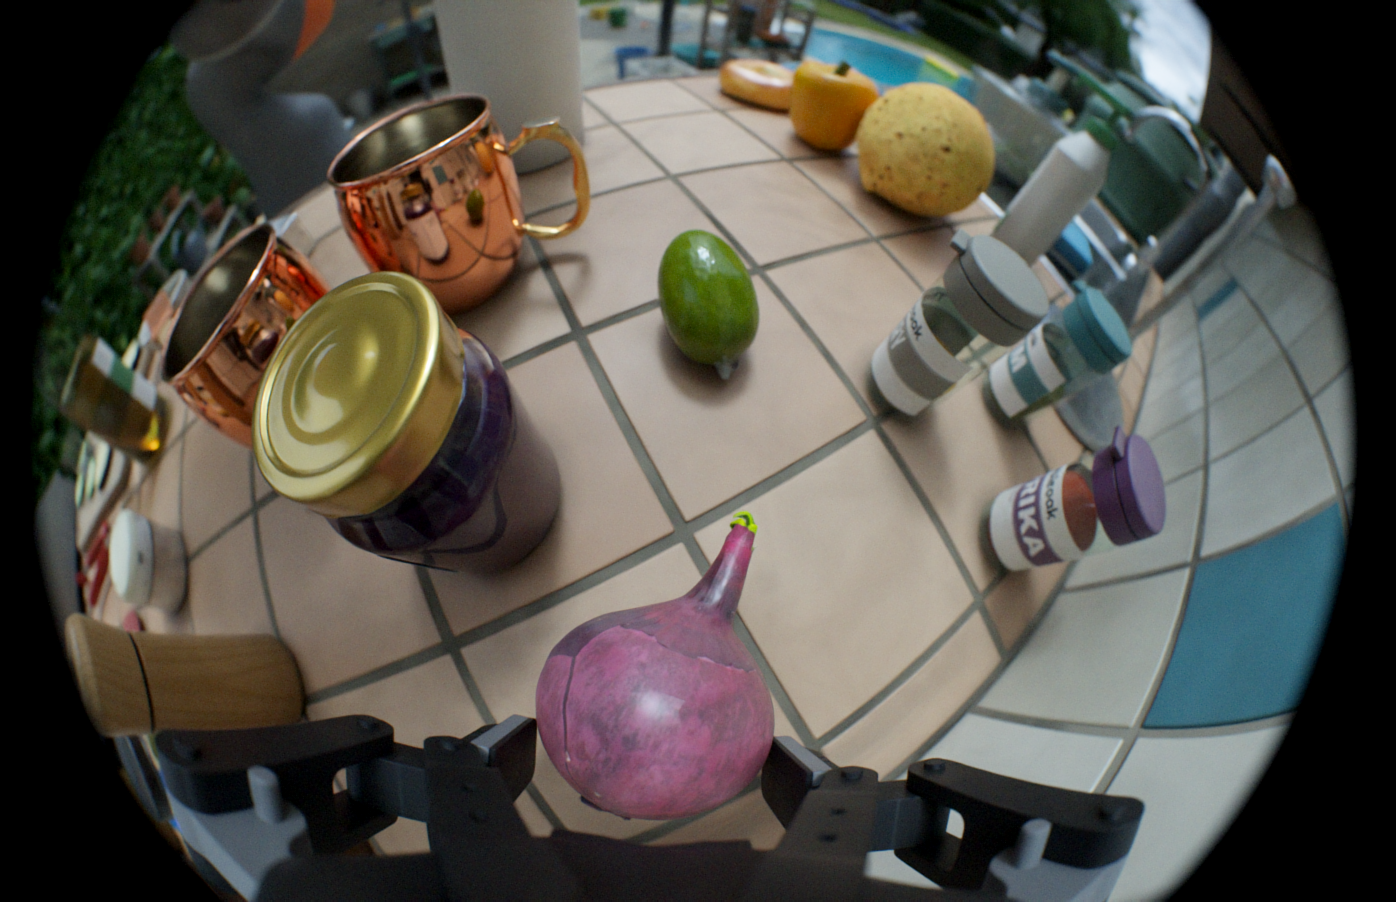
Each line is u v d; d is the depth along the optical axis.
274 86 1.129
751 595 0.156
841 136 0.275
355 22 1.209
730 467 0.177
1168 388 0.208
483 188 0.137
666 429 0.181
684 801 0.070
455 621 0.138
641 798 0.069
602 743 0.074
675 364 0.194
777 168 0.279
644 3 4.119
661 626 0.101
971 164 0.199
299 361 0.065
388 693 0.119
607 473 0.170
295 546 0.135
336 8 0.938
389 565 0.142
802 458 0.183
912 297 0.237
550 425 0.175
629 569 0.156
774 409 0.190
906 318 0.163
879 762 0.130
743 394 0.192
